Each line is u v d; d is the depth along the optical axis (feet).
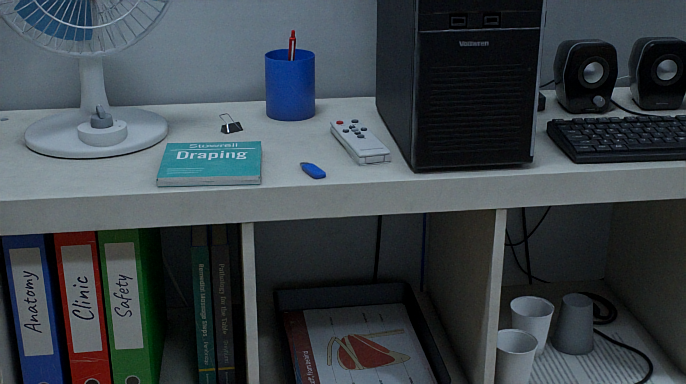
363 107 5.121
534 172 4.225
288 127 4.802
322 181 4.118
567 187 4.261
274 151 4.471
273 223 5.600
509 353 4.660
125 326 4.431
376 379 4.876
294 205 4.107
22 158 4.374
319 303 5.591
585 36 5.423
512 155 4.216
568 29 5.392
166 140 4.612
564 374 4.977
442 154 4.166
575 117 4.968
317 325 5.379
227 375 4.831
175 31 5.084
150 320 4.614
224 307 4.678
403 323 5.402
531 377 4.951
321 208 4.131
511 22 3.981
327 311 5.527
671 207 5.033
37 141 4.437
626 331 5.385
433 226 5.550
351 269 5.792
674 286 5.046
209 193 4.030
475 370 4.772
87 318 4.387
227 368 4.815
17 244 4.198
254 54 5.193
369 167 4.277
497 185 4.208
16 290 4.282
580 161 4.312
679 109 5.103
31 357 4.423
